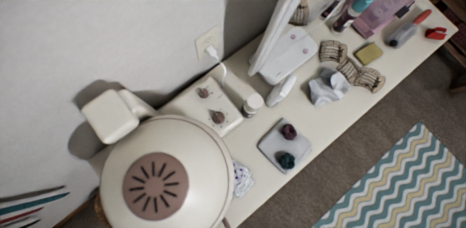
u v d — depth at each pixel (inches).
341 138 61.46
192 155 15.97
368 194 58.67
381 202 58.42
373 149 61.26
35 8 10.34
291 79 24.37
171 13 17.06
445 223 58.10
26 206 25.27
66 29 12.28
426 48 34.80
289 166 28.66
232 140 30.58
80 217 54.57
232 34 28.31
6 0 9.34
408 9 32.77
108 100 15.65
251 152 30.38
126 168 15.16
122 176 15.05
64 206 43.17
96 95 19.43
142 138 16.36
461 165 61.41
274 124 31.30
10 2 9.49
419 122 63.34
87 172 35.34
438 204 58.99
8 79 12.45
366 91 32.91
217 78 32.26
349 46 34.25
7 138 16.39
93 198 53.38
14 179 21.97
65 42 12.93
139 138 16.41
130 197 14.37
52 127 19.01
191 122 18.62
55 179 28.95
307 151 30.35
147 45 18.38
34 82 13.82
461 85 63.10
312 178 58.96
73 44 13.41
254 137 30.80
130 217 14.70
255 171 29.90
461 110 64.73
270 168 30.07
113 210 15.27
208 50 25.91
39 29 11.28
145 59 19.88
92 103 15.58
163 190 14.50
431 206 58.80
